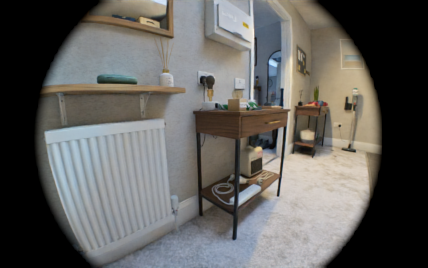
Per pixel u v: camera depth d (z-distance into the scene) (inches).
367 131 92.39
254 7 86.03
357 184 54.57
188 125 38.37
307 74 107.83
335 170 69.83
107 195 24.17
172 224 38.18
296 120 92.39
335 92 104.97
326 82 108.31
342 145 106.25
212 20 35.16
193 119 39.21
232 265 28.50
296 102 95.03
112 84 20.67
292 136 97.59
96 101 24.15
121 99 26.96
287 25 76.17
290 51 78.46
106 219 24.23
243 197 36.71
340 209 41.88
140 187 28.02
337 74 101.54
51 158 18.03
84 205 21.66
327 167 74.06
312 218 40.03
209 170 46.16
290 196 51.82
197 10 35.03
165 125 31.11
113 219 25.19
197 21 35.59
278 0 64.52
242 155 49.53
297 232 35.74
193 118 39.16
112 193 24.55
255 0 78.69
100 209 23.49
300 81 96.73
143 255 30.52
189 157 40.03
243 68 50.98
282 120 43.63
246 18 43.10
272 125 39.18
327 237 32.46
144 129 27.12
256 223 40.24
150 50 29.13
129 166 26.13
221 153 49.02
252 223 40.33
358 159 81.64
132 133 25.78
